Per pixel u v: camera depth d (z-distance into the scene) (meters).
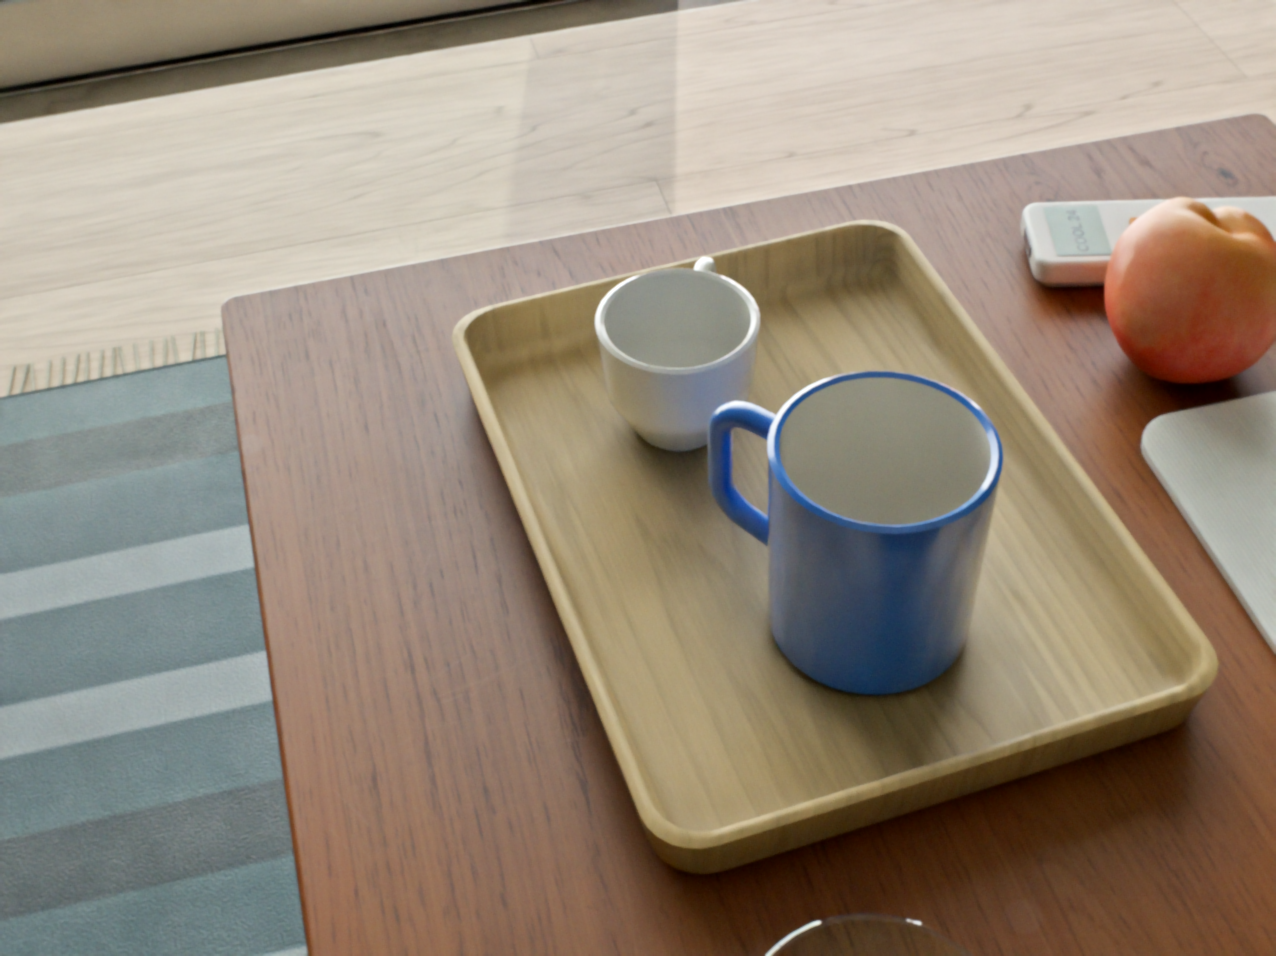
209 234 1.576
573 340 0.786
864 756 0.621
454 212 1.587
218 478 1.340
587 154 1.646
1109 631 0.658
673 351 0.753
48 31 1.723
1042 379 0.768
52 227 1.592
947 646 0.628
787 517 0.593
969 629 0.646
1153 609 0.644
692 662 0.654
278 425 0.763
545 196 1.600
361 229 1.573
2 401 1.413
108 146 1.685
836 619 0.609
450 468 0.740
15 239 1.581
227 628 1.231
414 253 1.545
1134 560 0.652
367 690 0.656
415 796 0.621
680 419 0.703
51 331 1.484
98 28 1.735
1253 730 0.629
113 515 1.315
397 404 0.770
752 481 0.721
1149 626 0.648
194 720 1.173
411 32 1.817
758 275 0.801
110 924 1.062
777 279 0.806
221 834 1.107
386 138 1.677
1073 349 0.781
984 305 0.805
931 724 0.630
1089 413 0.751
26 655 1.219
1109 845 0.596
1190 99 1.682
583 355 0.782
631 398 0.703
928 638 0.616
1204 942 0.568
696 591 0.679
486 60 1.772
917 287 0.786
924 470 0.648
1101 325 0.793
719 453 0.650
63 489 1.337
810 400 0.620
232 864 1.091
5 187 1.641
